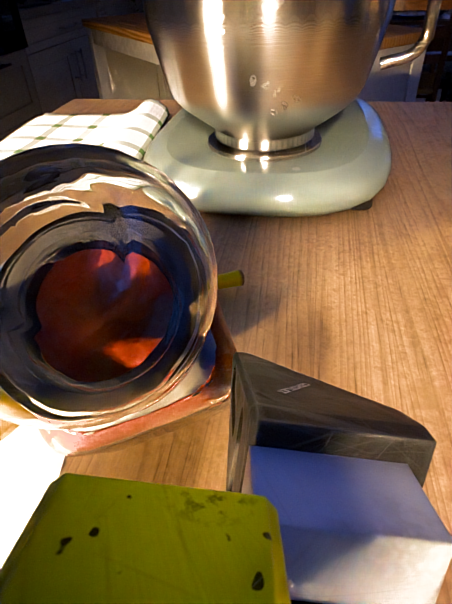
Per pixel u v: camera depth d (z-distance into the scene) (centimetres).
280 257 33.2
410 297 28.8
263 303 28.9
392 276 30.7
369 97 127.3
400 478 5.9
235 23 28.8
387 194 41.0
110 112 66.2
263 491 5.3
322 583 5.1
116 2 452.5
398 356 24.7
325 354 25.0
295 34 29.0
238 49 29.9
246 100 32.6
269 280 30.9
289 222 37.4
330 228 36.3
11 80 217.1
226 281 28.2
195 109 35.8
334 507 5.2
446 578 16.0
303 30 28.9
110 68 194.2
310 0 27.9
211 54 30.9
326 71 31.6
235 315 28.0
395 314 27.6
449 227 35.8
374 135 43.6
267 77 31.1
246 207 36.3
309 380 9.1
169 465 19.9
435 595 5.1
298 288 30.0
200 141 43.6
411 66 129.7
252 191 35.9
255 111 33.3
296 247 34.2
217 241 35.3
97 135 55.9
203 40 30.4
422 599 5.1
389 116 59.8
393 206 39.0
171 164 39.5
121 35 155.7
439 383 23.1
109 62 192.8
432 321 26.9
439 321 26.9
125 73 198.7
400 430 6.3
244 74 31.2
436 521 5.2
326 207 35.9
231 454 8.6
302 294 29.5
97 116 61.7
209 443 20.8
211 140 42.4
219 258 33.4
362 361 24.5
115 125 58.3
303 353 25.2
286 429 6.1
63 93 263.1
